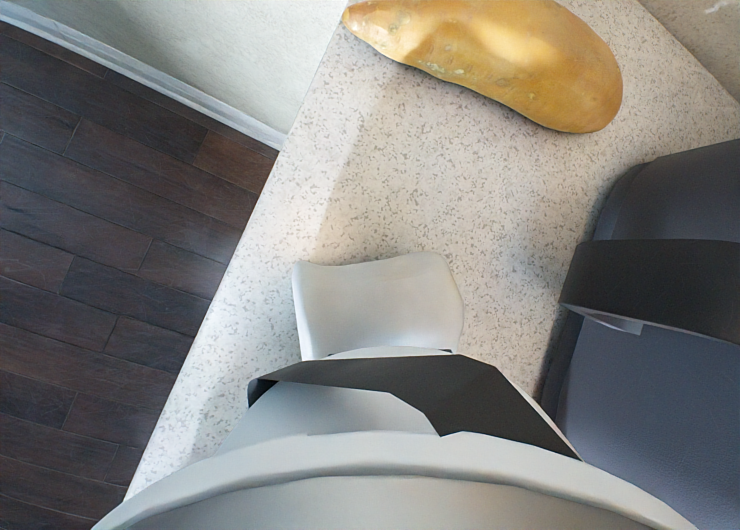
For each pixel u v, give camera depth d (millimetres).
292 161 183
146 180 943
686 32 256
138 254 947
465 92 210
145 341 964
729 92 287
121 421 957
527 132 224
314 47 488
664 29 256
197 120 970
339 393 53
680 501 138
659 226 187
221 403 180
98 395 938
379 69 194
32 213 874
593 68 173
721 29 239
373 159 196
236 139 1001
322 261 191
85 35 795
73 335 914
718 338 101
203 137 977
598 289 136
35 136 866
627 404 171
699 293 103
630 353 178
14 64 840
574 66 171
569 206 237
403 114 199
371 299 133
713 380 141
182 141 962
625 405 172
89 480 942
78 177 898
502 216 222
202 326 176
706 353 147
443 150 208
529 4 161
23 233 870
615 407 176
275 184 181
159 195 954
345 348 125
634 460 160
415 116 202
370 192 196
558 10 163
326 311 126
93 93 897
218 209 998
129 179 932
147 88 931
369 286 135
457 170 211
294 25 457
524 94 187
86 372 927
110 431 951
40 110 865
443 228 211
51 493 915
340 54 187
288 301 187
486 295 222
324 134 187
